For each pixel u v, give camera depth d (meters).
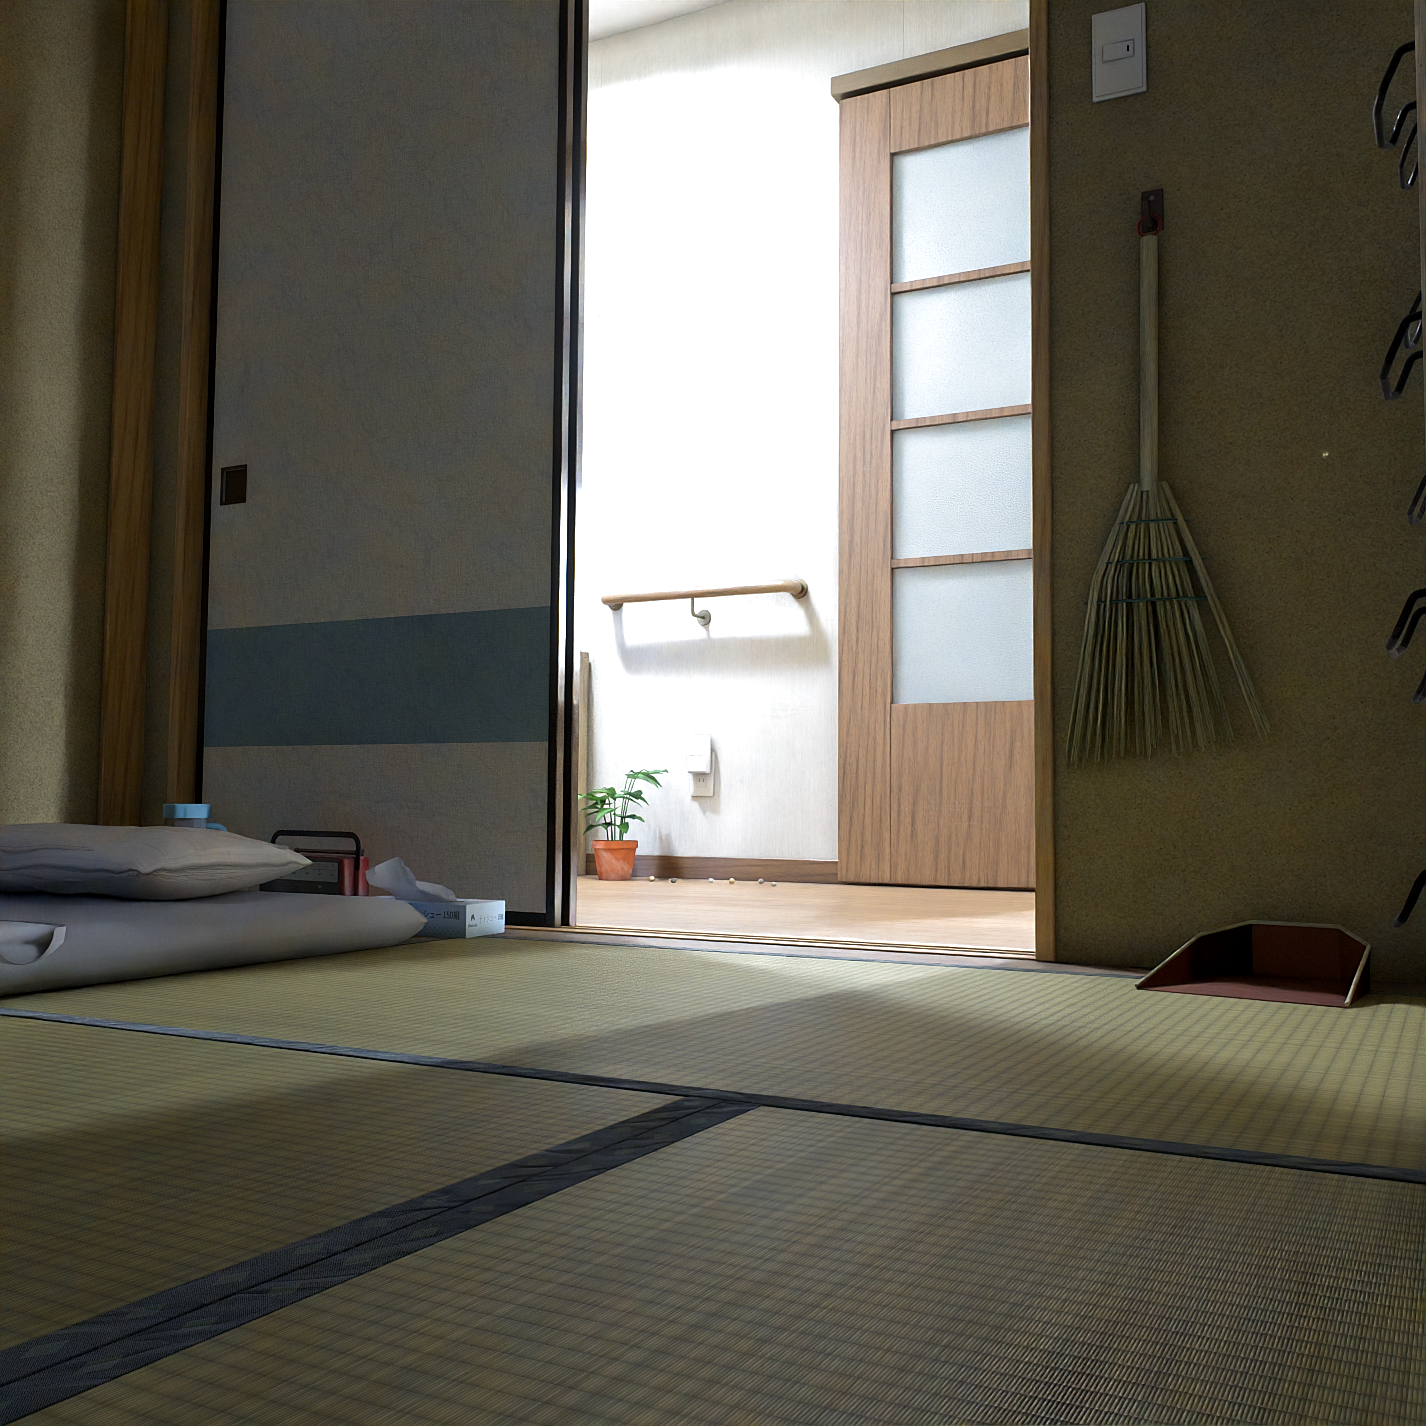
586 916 2.520
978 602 3.435
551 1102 0.963
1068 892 1.847
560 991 1.525
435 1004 1.421
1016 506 3.406
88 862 1.815
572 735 2.304
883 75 3.606
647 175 3.992
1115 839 1.823
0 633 2.431
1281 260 1.772
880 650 3.526
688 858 3.789
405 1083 1.024
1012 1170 0.794
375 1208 0.711
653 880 3.629
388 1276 0.609
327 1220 0.690
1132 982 1.641
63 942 1.484
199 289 2.694
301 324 2.601
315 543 2.551
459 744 2.372
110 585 2.617
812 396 3.708
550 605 2.300
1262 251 1.783
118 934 1.548
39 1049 1.151
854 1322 0.560
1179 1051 1.182
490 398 2.386
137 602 2.670
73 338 2.574
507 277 2.385
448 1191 0.740
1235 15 1.816
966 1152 0.834
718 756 3.773
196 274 2.689
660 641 3.879
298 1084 1.018
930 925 2.388
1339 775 1.704
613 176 4.046
